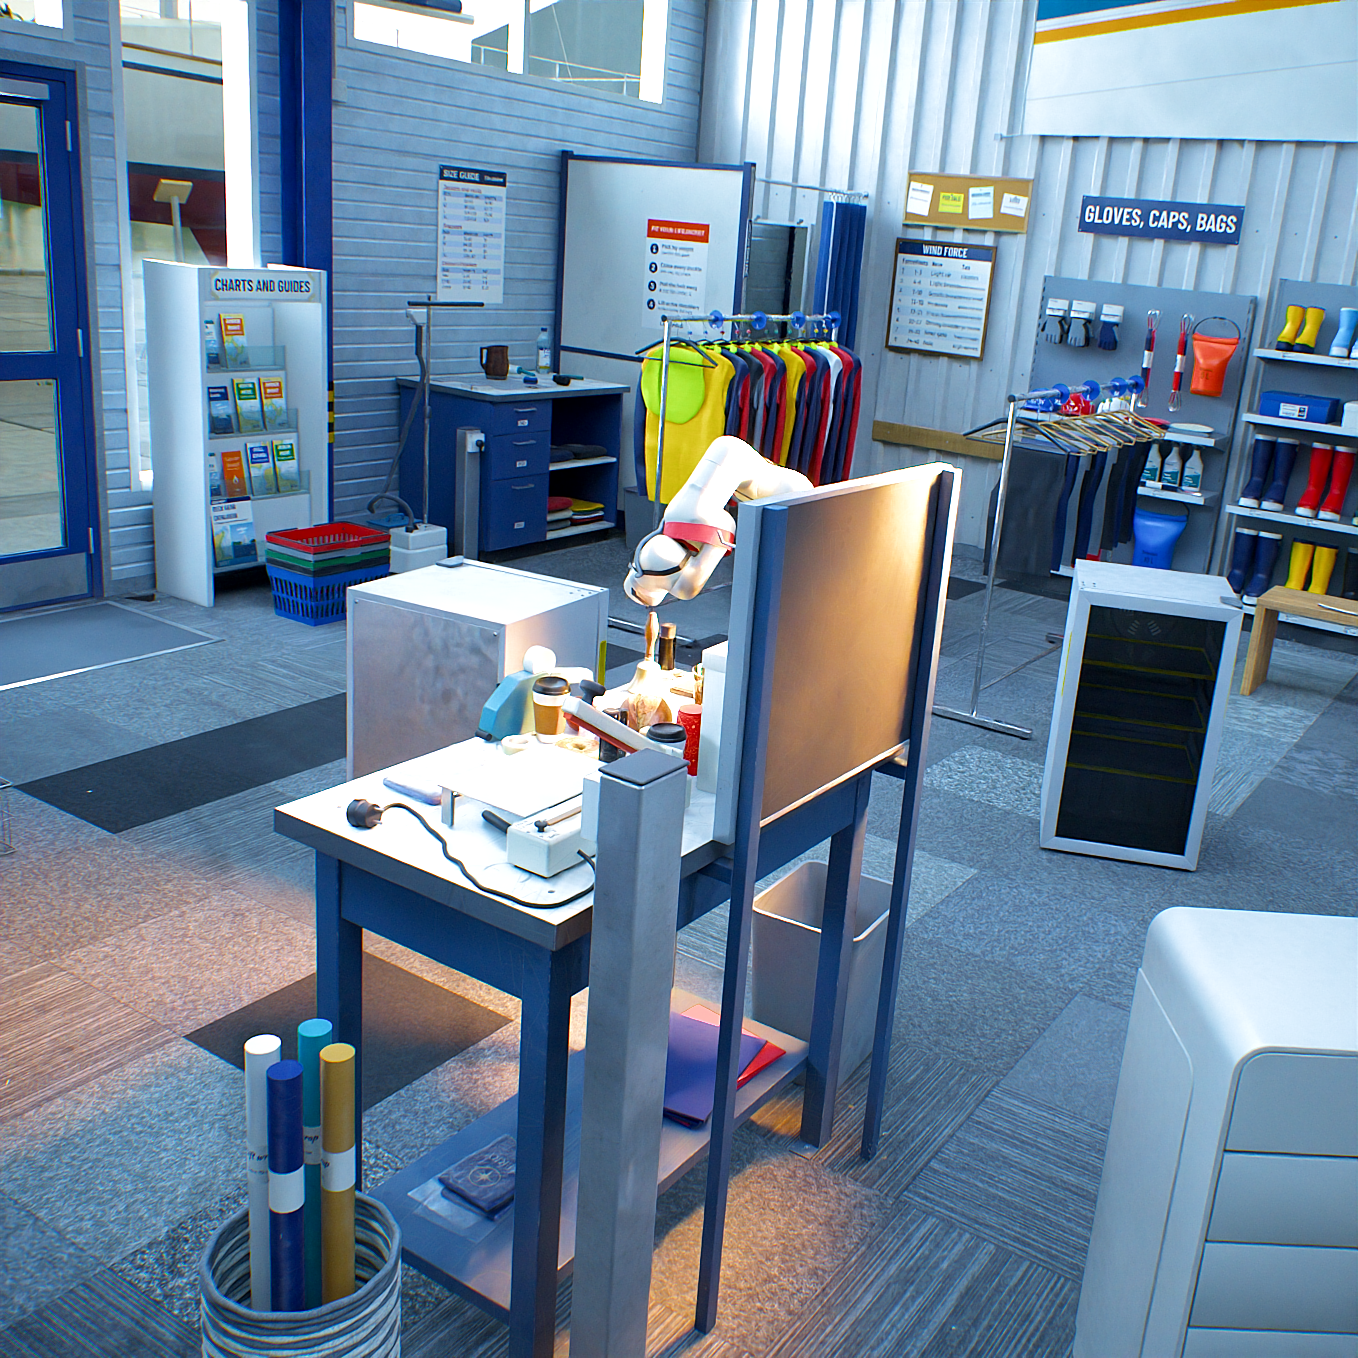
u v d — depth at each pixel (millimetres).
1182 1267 1852
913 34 8071
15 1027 3000
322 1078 1814
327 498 6509
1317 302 7136
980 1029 3341
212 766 4434
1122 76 7422
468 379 7390
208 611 6028
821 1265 2525
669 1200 2656
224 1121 2762
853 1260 2545
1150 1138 2001
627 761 1775
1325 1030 1773
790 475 2436
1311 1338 1859
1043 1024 3388
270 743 4660
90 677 5112
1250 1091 1743
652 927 1809
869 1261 2546
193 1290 2334
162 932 3432
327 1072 1806
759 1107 2675
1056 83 7623
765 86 8636
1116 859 4370
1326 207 7089
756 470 2473
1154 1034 2016
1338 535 7307
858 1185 2748
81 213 5636
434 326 7388
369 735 3515
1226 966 1914
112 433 5958
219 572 6575
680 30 8556
